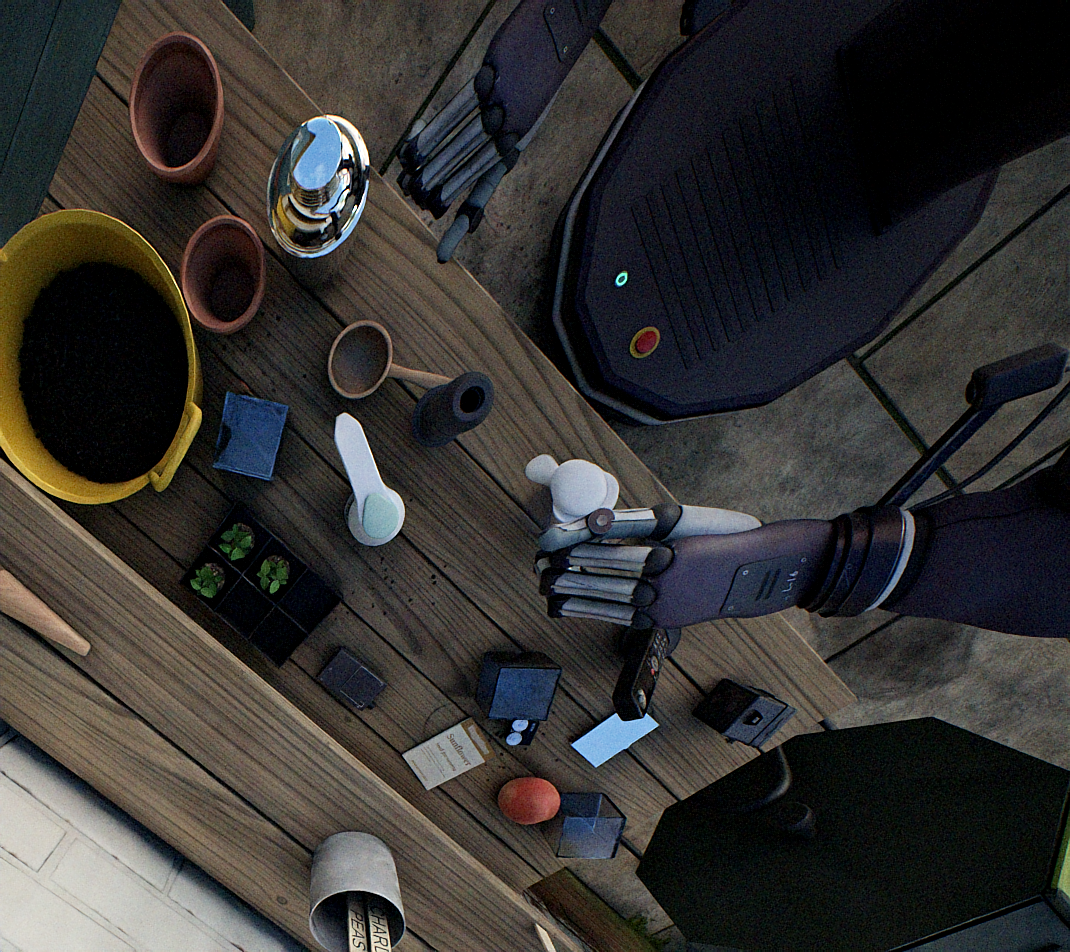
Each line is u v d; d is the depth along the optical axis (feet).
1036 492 0.968
